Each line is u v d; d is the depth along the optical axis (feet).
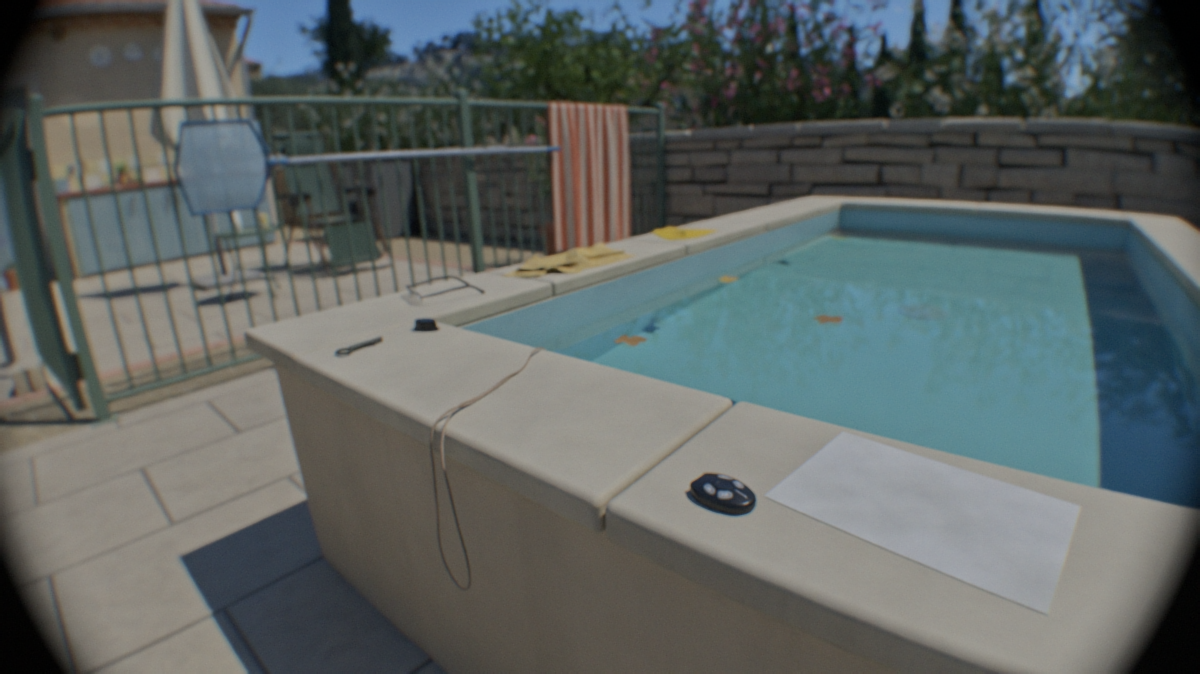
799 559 1.238
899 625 1.030
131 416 6.079
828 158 11.429
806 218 8.113
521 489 1.721
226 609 3.251
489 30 24.196
